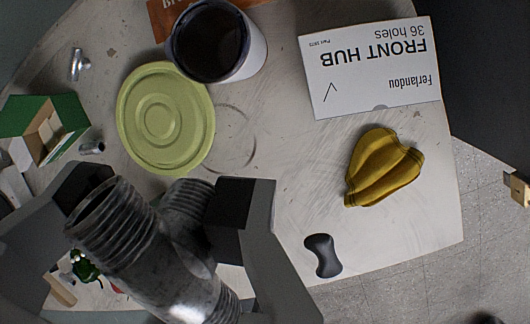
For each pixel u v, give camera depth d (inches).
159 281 2.15
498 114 10.32
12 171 17.57
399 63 9.41
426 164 13.82
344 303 62.80
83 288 23.08
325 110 10.49
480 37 9.41
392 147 13.25
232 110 14.44
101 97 15.30
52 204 2.20
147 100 13.49
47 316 28.89
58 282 23.84
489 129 11.61
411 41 9.04
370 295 60.88
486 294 56.67
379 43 9.28
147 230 2.13
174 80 12.87
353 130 13.86
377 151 13.56
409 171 12.77
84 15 12.68
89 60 14.42
